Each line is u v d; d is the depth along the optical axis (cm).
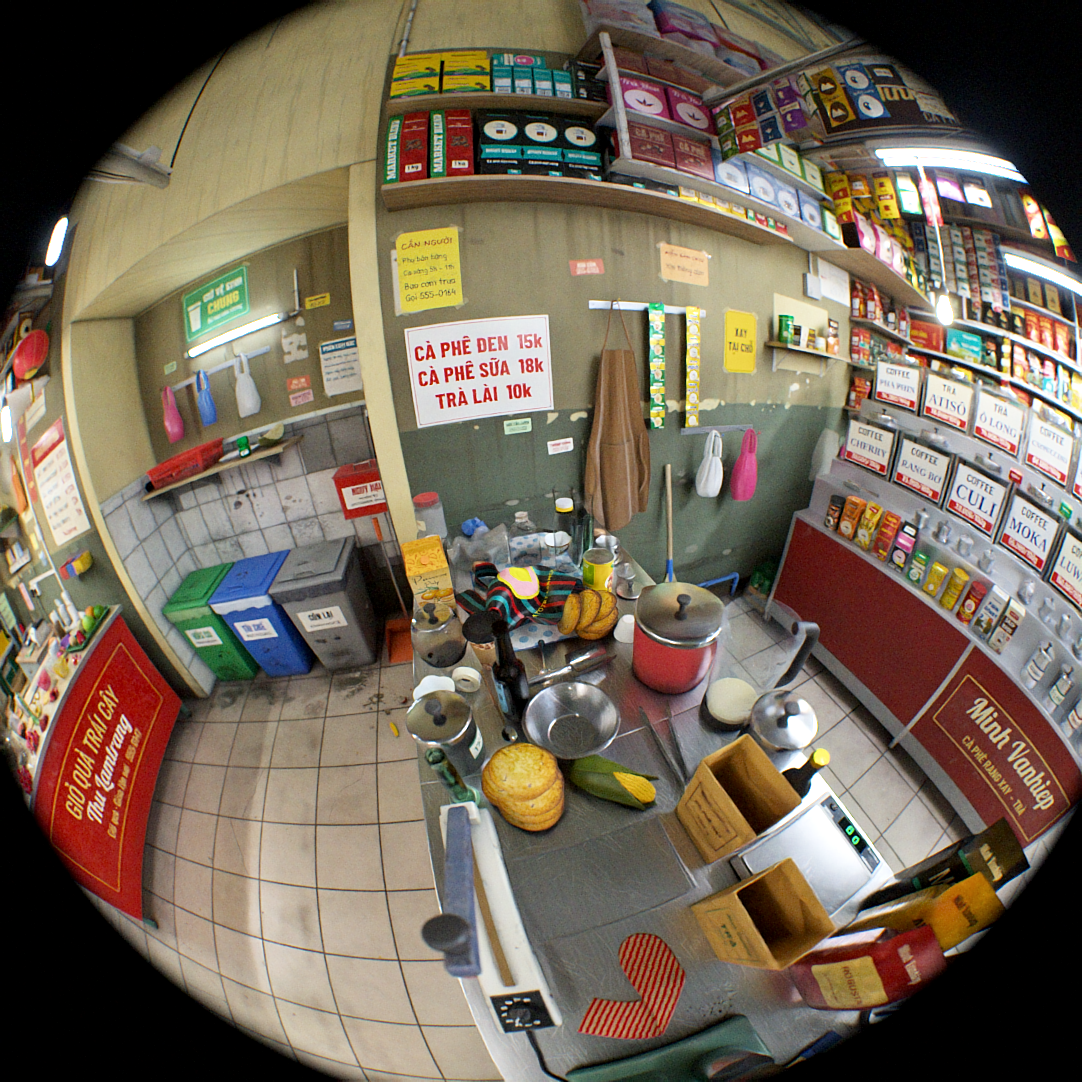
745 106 44.7
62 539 65.3
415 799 113.3
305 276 120.0
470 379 118.6
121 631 87.6
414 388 114.2
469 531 123.8
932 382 94.9
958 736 63.0
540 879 33.5
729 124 56.1
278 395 143.3
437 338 108.5
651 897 29.6
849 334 153.6
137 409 102.9
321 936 50.4
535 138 66.4
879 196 58.3
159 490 112.3
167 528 134.7
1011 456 61.6
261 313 120.0
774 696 45.8
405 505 133.0
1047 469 41.8
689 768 49.2
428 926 15.5
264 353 130.5
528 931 26.3
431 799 46.3
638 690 65.2
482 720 60.9
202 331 108.9
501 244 98.3
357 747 132.5
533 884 32.8
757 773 33.8
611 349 123.5
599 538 106.5
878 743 104.0
